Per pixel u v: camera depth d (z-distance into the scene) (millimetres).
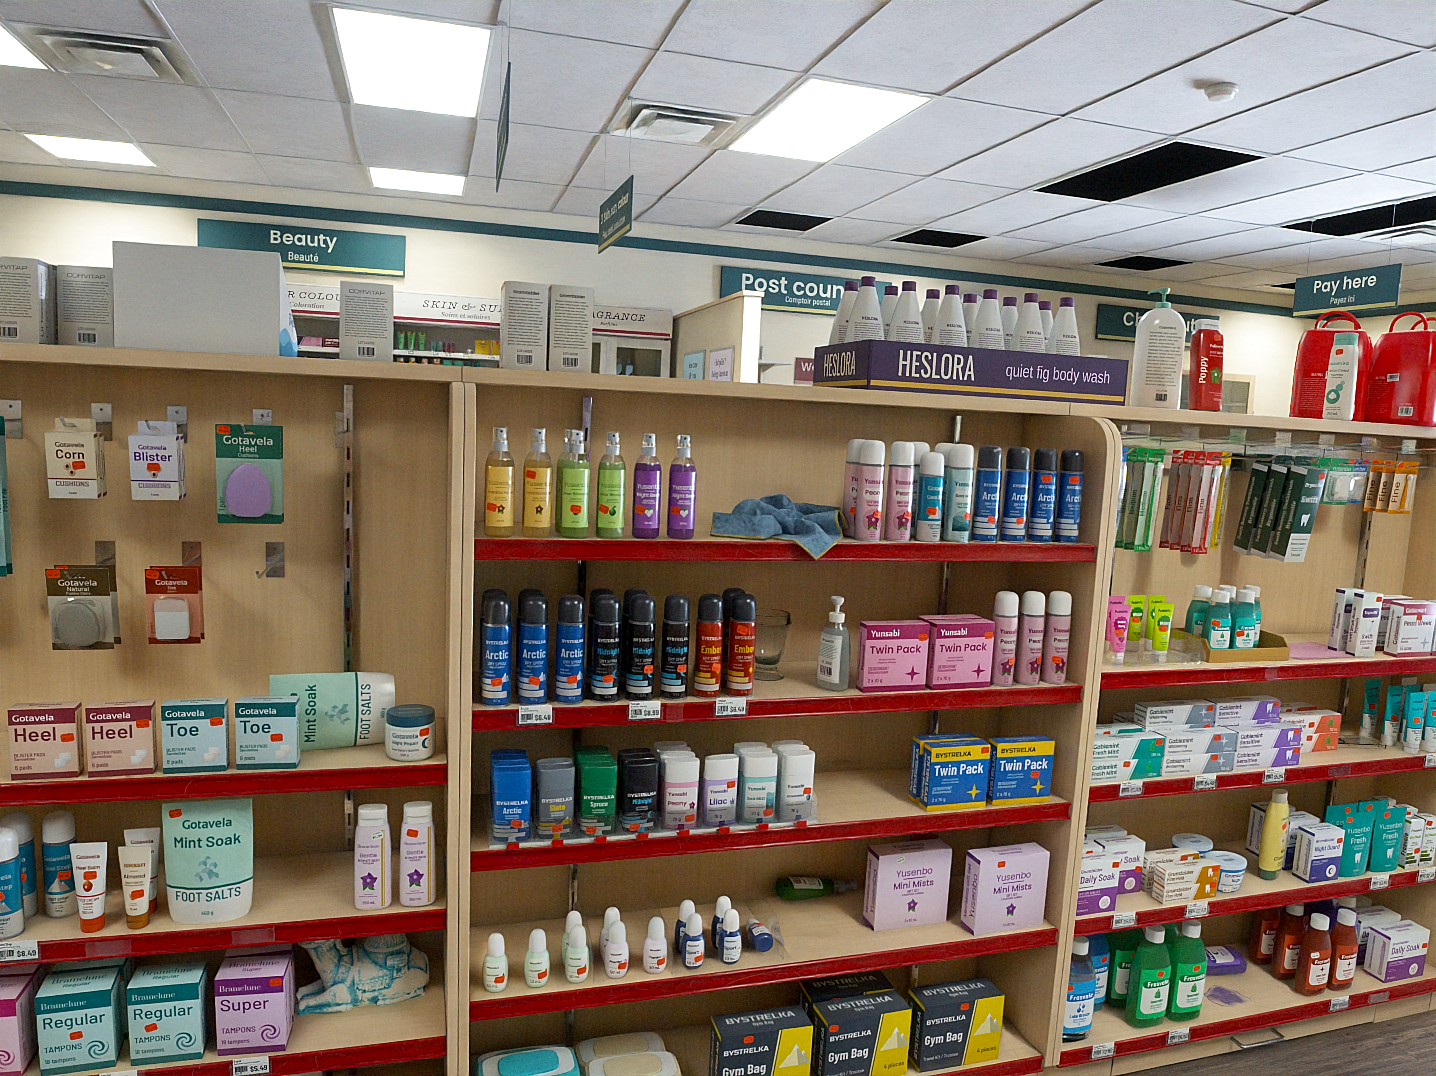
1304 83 3662
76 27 3641
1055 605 1963
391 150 5345
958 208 6132
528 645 1655
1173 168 4928
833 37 3503
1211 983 2376
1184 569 2361
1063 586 2037
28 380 1614
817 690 1853
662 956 1801
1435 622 2274
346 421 1754
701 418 1962
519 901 1981
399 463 1806
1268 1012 2256
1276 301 8772
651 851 1749
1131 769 2061
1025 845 2057
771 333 7426
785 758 1818
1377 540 2537
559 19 3451
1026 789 1985
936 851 2017
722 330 5823
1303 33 3214
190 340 1601
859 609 2119
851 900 2126
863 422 2065
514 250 6808
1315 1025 2362
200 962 1620
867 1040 1954
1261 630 2241
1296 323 8870
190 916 1550
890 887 1994
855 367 1983
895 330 2087
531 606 1649
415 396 1799
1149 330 2358
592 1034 2066
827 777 2091
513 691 1750
